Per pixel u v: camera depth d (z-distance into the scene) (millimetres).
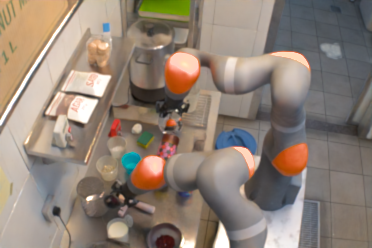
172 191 1888
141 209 1815
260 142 3147
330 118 3355
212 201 1163
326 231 2641
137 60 1872
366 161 3060
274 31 2595
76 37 1523
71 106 1303
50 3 681
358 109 3157
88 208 1704
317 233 2634
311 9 4510
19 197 1233
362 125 3171
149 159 1468
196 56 1454
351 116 3229
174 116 1668
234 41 2725
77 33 1525
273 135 1518
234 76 1313
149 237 1672
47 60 1298
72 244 1675
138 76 1952
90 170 1940
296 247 1716
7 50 561
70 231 1716
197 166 1304
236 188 1169
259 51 2750
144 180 1464
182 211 1819
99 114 1343
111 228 1653
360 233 2629
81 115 1302
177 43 2234
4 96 576
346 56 3952
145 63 1817
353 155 3097
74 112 1299
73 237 1698
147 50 1806
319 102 3477
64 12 754
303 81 1240
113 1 1908
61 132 1186
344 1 4721
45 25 679
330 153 3102
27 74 632
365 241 2588
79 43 1546
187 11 2138
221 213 1178
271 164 1718
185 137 2107
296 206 1860
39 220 1424
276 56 1319
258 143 3139
